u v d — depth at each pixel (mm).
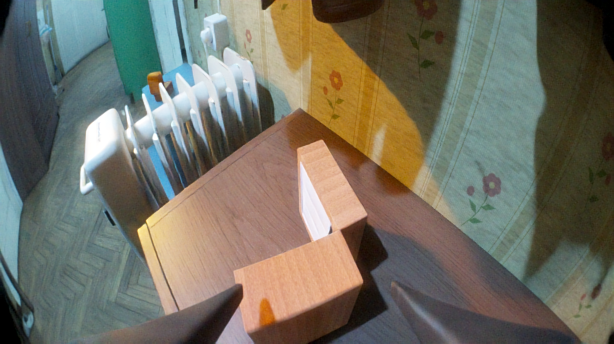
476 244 279
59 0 1782
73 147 1230
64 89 2008
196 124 437
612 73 62
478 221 270
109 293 670
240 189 338
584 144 122
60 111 1633
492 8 168
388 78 301
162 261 257
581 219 138
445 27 216
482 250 272
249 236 291
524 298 215
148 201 391
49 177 1008
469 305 227
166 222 294
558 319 173
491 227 255
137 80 1520
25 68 665
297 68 429
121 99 1627
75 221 842
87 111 1553
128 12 1239
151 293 718
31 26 697
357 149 396
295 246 285
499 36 174
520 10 145
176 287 239
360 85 341
